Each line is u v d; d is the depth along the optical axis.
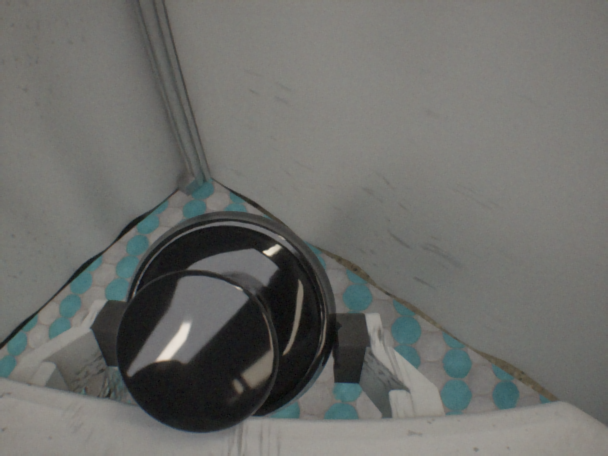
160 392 0.063
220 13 0.408
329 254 1.560
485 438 0.070
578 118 0.226
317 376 0.115
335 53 0.345
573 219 0.279
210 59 0.481
